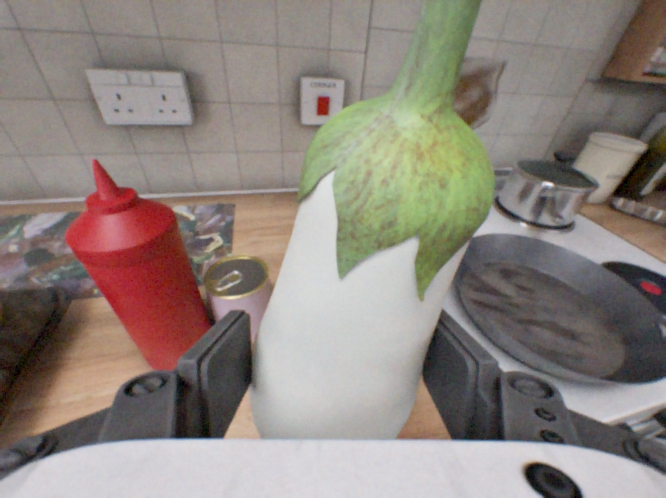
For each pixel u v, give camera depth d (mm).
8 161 526
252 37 500
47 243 480
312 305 77
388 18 530
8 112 483
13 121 492
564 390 340
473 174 57
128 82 465
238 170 642
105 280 226
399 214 55
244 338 104
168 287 255
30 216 538
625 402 333
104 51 465
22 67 452
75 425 60
